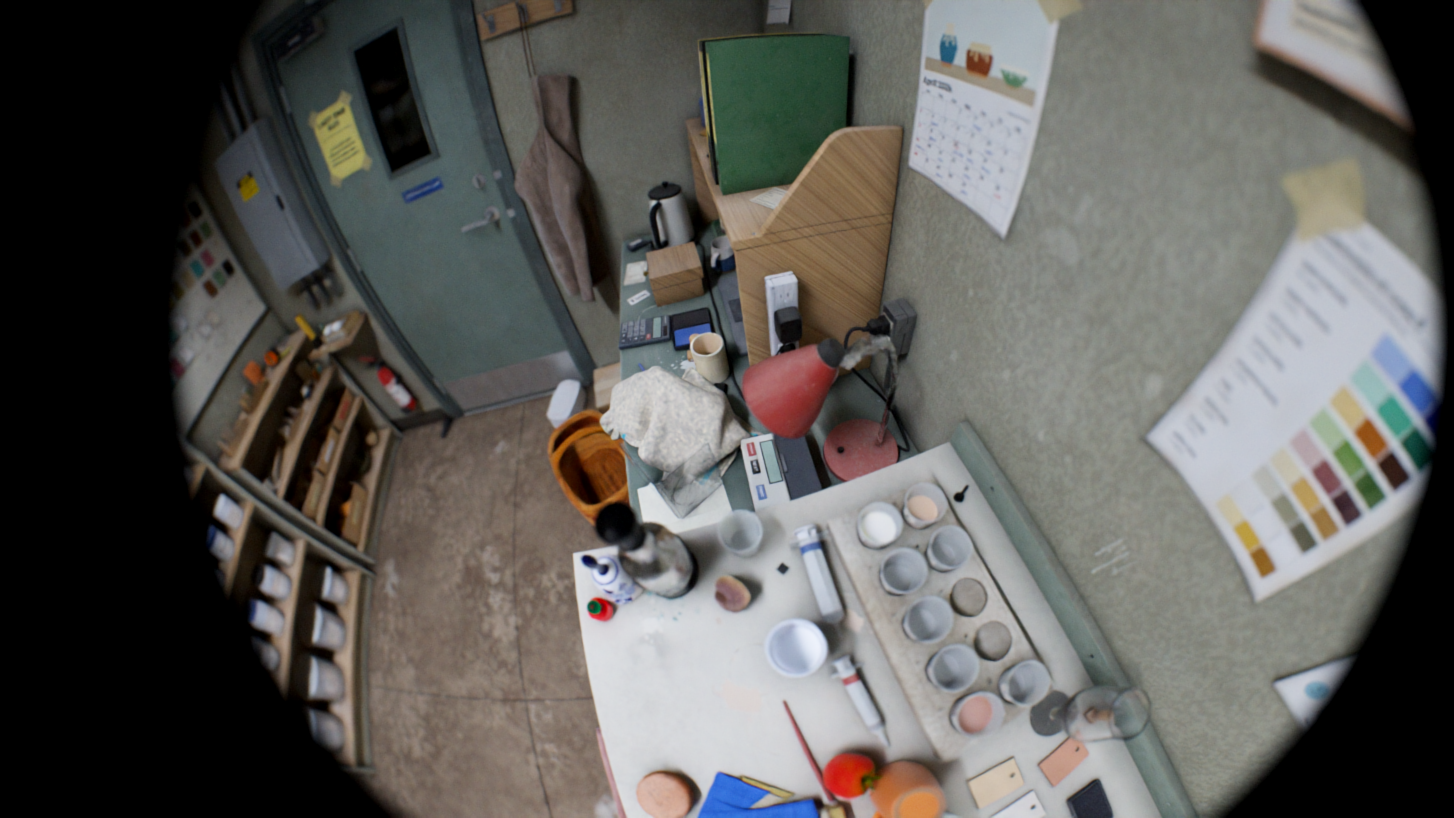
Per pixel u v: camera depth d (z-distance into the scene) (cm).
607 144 121.7
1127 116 25.2
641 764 28.7
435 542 114.9
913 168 60.7
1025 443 49.7
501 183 112.7
